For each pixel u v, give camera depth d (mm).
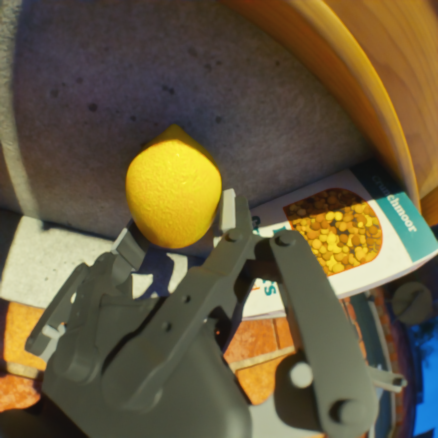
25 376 96
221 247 64
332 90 69
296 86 78
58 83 67
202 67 72
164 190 74
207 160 81
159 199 75
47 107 76
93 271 85
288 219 138
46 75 62
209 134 103
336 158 118
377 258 86
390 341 758
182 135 74
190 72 74
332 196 123
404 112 70
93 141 100
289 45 54
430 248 64
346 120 92
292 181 139
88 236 181
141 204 80
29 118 78
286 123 97
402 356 776
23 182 116
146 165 74
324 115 91
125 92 79
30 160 102
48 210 148
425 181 122
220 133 103
